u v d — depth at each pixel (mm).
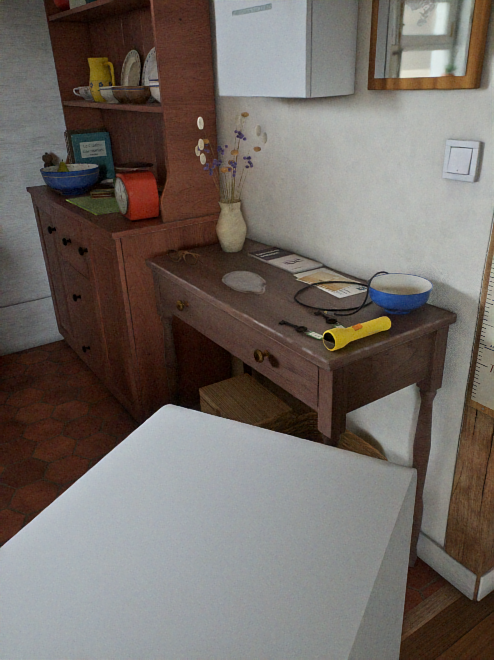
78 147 2679
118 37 2409
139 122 2459
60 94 2682
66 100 2697
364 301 1295
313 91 1345
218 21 1552
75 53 2653
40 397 2593
